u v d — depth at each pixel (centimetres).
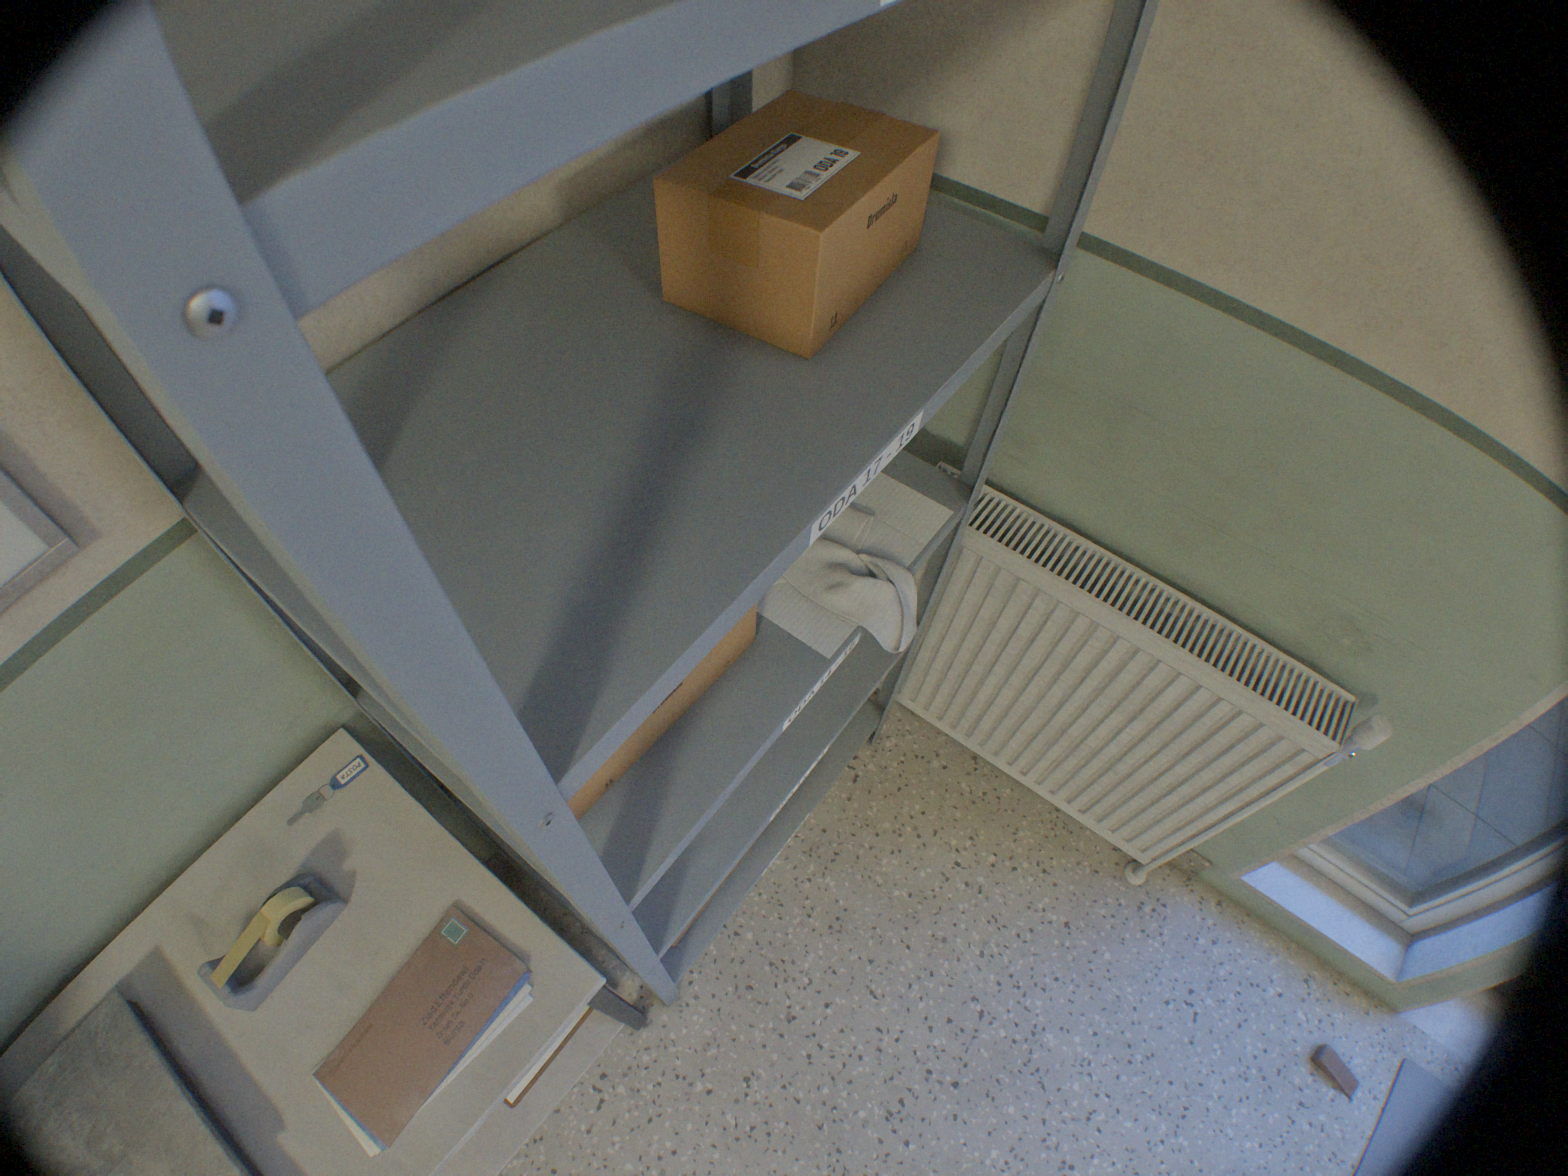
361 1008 76.2
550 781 43.5
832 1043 143.8
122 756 71.0
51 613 57.9
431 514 57.0
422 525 56.5
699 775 83.4
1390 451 77.7
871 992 148.6
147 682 69.3
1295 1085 134.8
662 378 64.7
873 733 178.3
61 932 74.5
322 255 17.1
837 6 26.1
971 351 66.2
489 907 81.9
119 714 68.4
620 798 82.2
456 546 55.4
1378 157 59.6
